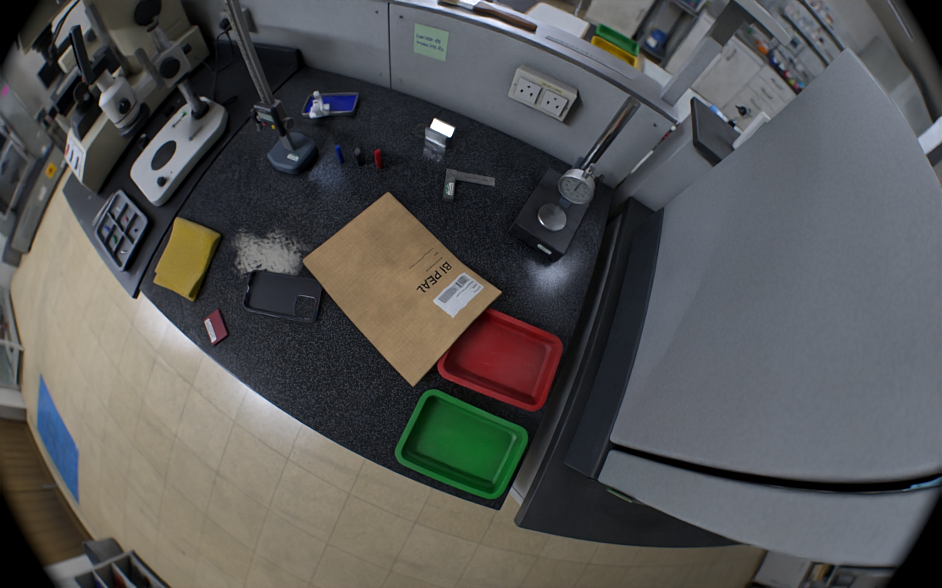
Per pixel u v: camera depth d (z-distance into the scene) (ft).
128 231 1.538
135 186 1.655
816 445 0.370
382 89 2.219
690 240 1.357
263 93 1.327
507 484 1.484
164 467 2.928
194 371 3.560
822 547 0.180
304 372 1.581
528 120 2.074
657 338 1.331
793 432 0.463
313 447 3.637
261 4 1.596
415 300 1.779
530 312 1.877
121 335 3.333
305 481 3.464
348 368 1.631
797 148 0.705
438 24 1.581
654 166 1.993
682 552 3.723
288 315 1.644
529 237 1.911
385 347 1.671
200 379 3.550
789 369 0.569
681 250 1.411
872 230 0.349
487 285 1.772
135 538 2.097
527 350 1.796
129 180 1.654
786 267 0.700
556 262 1.997
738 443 0.635
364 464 3.692
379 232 1.862
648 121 1.619
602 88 1.580
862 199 0.389
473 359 1.737
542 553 3.595
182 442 3.173
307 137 1.888
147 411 3.132
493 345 1.776
